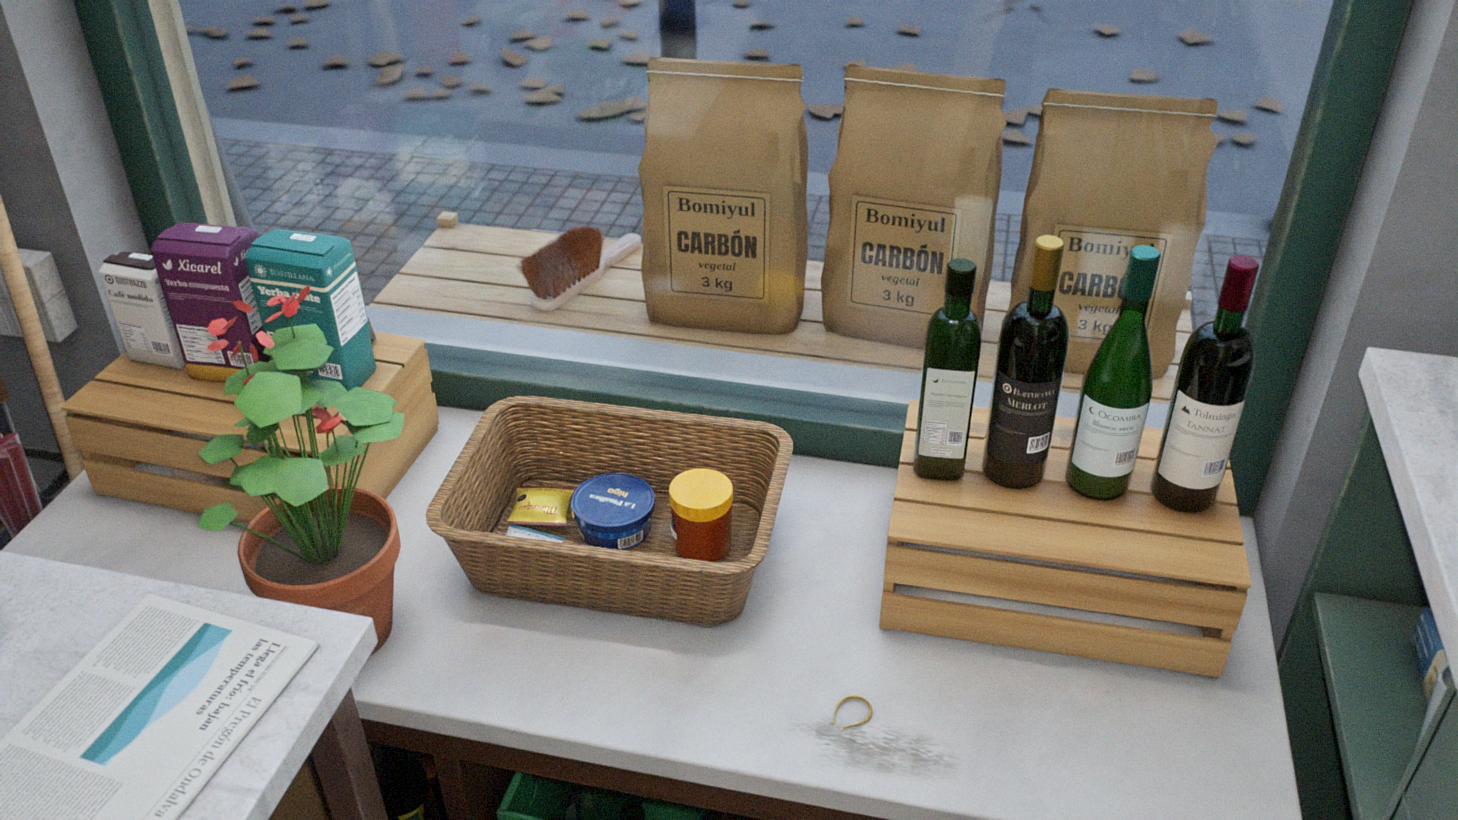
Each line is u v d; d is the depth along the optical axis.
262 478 1.184
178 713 1.092
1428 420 1.145
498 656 1.409
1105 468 1.360
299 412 1.206
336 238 1.494
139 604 1.202
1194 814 1.231
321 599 1.298
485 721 1.333
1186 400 1.300
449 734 1.357
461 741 1.373
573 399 1.744
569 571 1.412
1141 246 1.253
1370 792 1.190
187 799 1.019
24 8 1.481
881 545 1.556
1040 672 1.384
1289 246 1.378
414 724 1.361
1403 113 1.199
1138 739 1.307
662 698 1.358
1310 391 1.406
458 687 1.372
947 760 1.288
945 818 1.246
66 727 1.079
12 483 1.574
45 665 1.147
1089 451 1.358
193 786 1.029
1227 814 1.230
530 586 1.451
